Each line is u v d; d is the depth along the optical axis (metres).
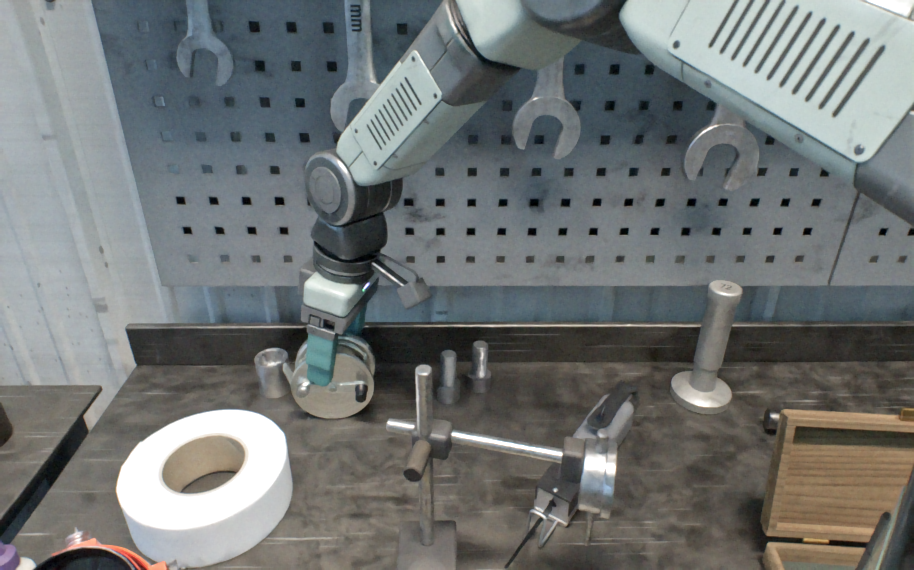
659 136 0.707
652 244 0.772
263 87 0.668
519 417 0.758
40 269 0.828
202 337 0.818
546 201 0.740
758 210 0.755
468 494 0.654
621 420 0.700
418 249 0.766
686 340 0.844
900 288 0.887
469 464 0.691
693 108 0.693
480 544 0.602
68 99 0.725
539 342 0.839
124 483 0.590
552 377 0.827
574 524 0.624
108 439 0.716
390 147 0.530
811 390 0.814
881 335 0.850
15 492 0.697
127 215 0.798
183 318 0.874
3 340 0.883
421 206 0.738
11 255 0.819
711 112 0.696
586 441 0.484
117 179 0.774
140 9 0.627
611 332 0.834
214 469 0.671
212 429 0.655
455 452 0.706
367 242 0.633
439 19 0.456
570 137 0.649
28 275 0.834
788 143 0.294
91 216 0.793
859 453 0.567
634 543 0.607
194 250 0.757
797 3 0.280
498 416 0.759
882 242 0.781
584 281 0.795
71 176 0.758
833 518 0.585
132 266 0.833
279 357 0.792
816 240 0.777
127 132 0.686
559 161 0.717
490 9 0.420
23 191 0.778
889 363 0.868
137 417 0.749
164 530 0.549
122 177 0.773
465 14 0.436
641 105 0.732
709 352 0.751
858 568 0.428
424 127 0.503
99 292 0.829
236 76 0.661
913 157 0.253
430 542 0.534
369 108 0.531
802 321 0.847
